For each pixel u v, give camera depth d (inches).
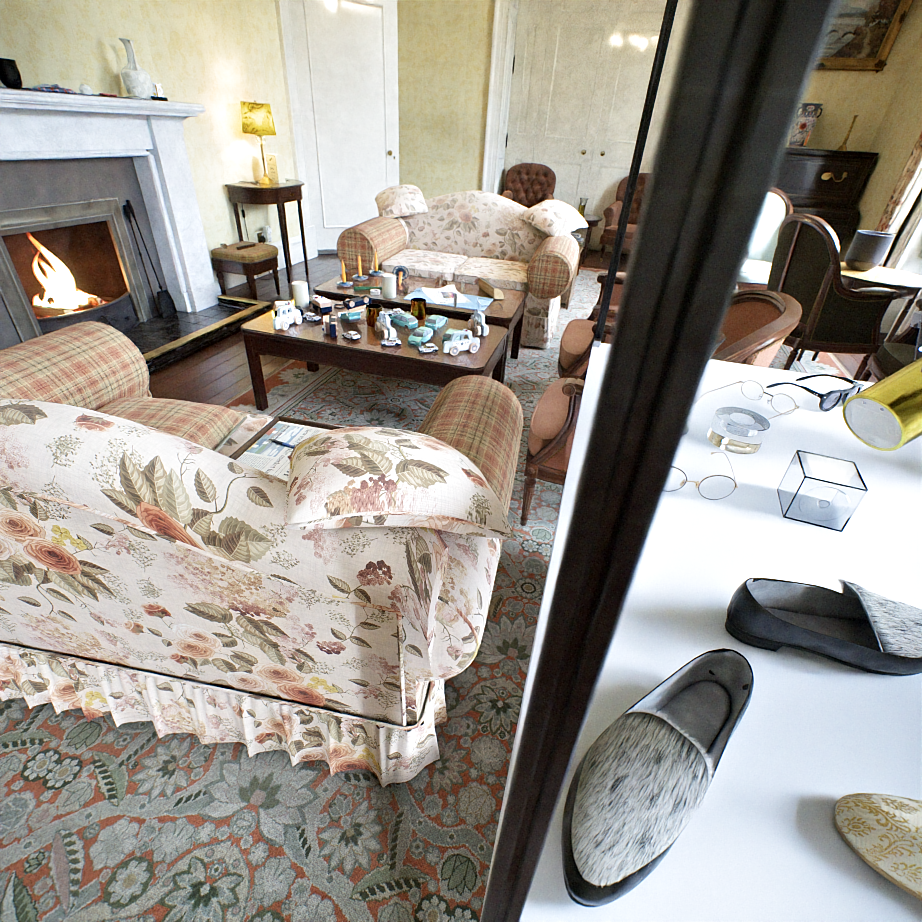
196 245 145.43
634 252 3.98
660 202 3.74
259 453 57.61
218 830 44.76
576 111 237.95
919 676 22.00
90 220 121.74
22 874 41.84
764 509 31.03
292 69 181.96
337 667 40.65
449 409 56.67
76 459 33.73
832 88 201.34
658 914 14.79
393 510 32.29
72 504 34.54
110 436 34.72
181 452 35.57
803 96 3.28
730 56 3.28
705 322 4.07
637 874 14.47
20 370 58.75
